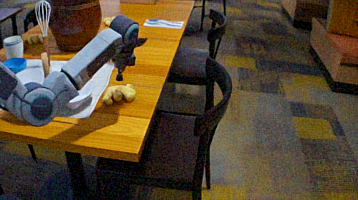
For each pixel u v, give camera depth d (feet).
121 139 2.799
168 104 8.008
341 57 8.266
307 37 13.433
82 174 4.848
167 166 3.845
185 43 11.737
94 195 5.180
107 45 2.597
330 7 9.255
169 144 4.211
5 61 3.816
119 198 5.194
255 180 5.784
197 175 3.610
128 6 6.774
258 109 7.969
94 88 3.238
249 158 6.333
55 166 5.859
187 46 11.480
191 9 6.720
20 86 2.145
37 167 5.783
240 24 14.265
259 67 10.204
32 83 2.346
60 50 4.523
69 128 2.896
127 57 2.934
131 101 3.359
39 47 4.628
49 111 2.312
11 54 3.943
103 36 2.639
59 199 5.038
